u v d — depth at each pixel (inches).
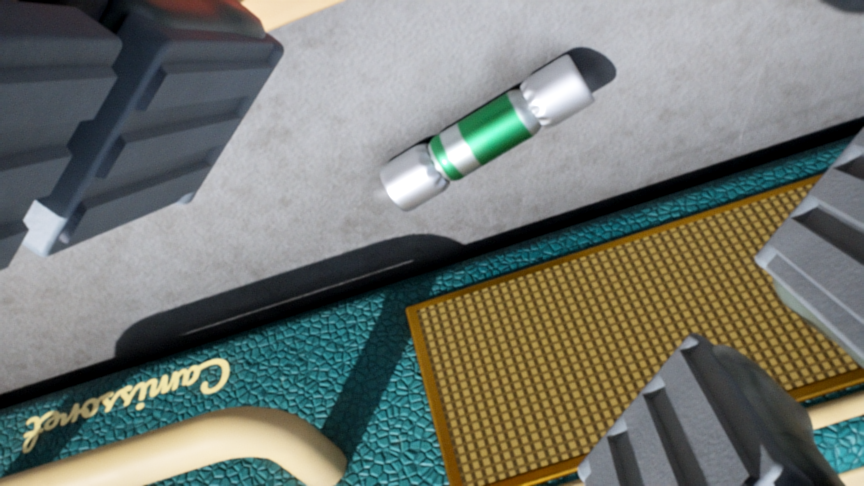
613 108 8.69
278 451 7.30
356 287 9.82
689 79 8.62
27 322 9.13
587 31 7.94
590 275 8.66
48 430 9.08
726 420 2.79
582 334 8.24
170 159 2.85
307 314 9.32
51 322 9.20
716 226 8.69
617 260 8.70
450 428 7.93
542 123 7.97
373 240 9.33
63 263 8.64
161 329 9.64
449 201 9.15
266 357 9.03
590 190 9.48
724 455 2.61
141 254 8.77
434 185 8.20
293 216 8.83
